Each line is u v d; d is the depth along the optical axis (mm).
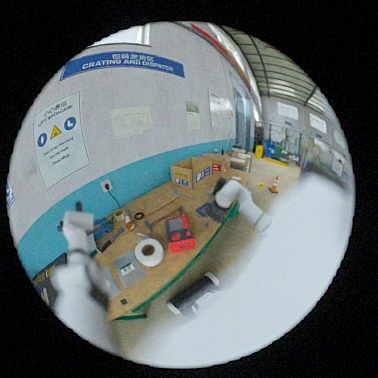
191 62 741
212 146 1849
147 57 406
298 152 3558
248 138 4652
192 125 1296
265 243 58
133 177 973
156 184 1214
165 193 1038
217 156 1364
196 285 813
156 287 374
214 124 1654
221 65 1137
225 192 374
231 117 2147
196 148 1528
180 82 858
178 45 409
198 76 967
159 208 861
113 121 630
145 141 929
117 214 827
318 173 72
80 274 98
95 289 93
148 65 492
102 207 811
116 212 816
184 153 1380
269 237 60
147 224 708
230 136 2256
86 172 621
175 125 1107
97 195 748
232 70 1516
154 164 1104
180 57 600
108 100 501
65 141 391
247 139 4724
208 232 637
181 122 1150
